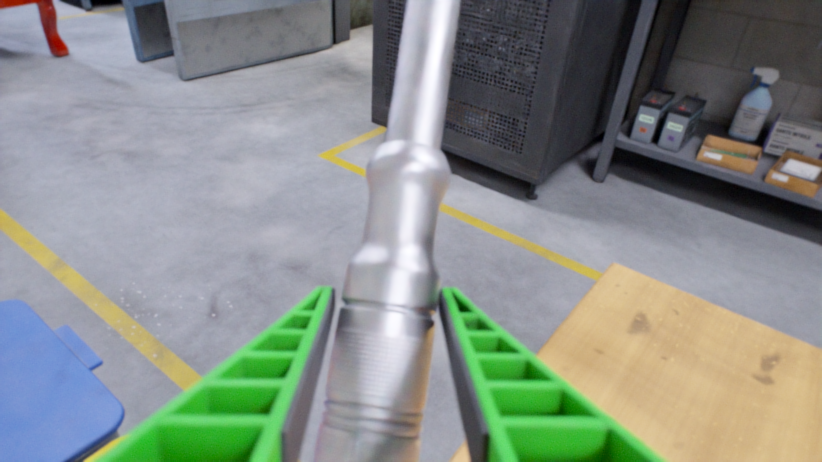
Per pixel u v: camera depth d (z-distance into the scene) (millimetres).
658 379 350
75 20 3788
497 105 1960
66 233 1791
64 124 2452
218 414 99
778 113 2144
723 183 2295
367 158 2329
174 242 1779
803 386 352
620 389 342
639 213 2067
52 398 659
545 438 87
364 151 2382
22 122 2446
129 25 3055
